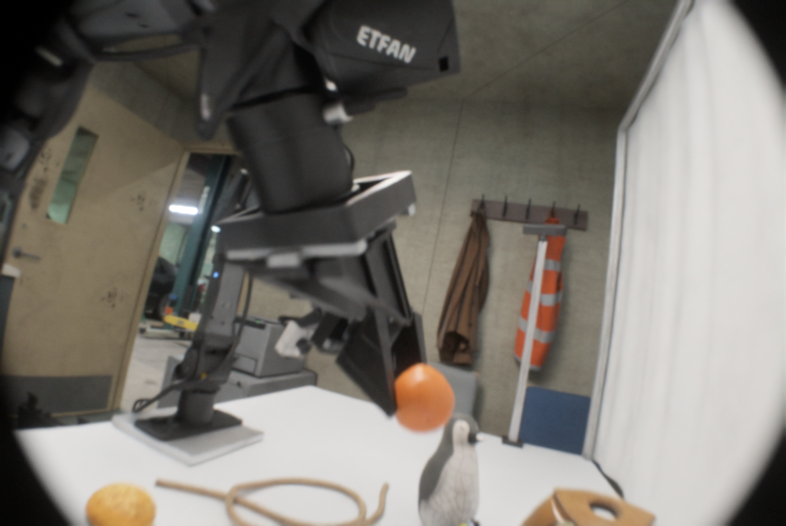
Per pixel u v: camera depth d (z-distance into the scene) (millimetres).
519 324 1748
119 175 2250
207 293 622
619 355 931
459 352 1798
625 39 1462
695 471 451
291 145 176
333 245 175
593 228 1835
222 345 613
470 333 1712
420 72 169
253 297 2256
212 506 407
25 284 1762
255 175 186
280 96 172
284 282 220
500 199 1992
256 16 155
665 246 719
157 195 2559
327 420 879
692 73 651
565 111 2003
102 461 424
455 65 168
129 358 2552
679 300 623
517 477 730
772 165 381
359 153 2283
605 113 1942
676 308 640
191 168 6607
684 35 685
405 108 2269
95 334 2227
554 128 1999
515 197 1973
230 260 624
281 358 1732
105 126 2094
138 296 2575
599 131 1930
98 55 246
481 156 2073
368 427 893
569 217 1858
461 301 1789
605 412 955
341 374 2008
